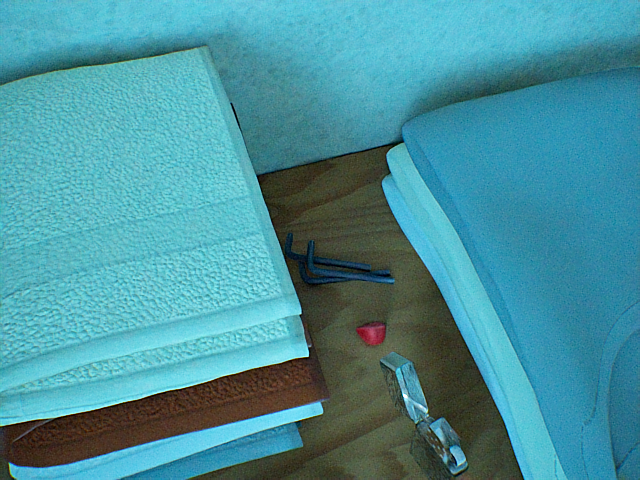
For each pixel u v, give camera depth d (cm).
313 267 59.6
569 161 57.0
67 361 38.3
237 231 42.9
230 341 39.8
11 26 48.7
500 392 52.7
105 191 43.9
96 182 44.2
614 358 48.8
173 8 51.3
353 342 57.6
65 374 38.5
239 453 49.5
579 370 47.0
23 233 42.4
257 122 61.7
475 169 55.1
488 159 55.6
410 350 57.4
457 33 61.0
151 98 47.9
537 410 48.6
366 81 61.9
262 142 63.6
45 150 45.1
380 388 55.6
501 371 50.4
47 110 46.6
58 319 39.6
